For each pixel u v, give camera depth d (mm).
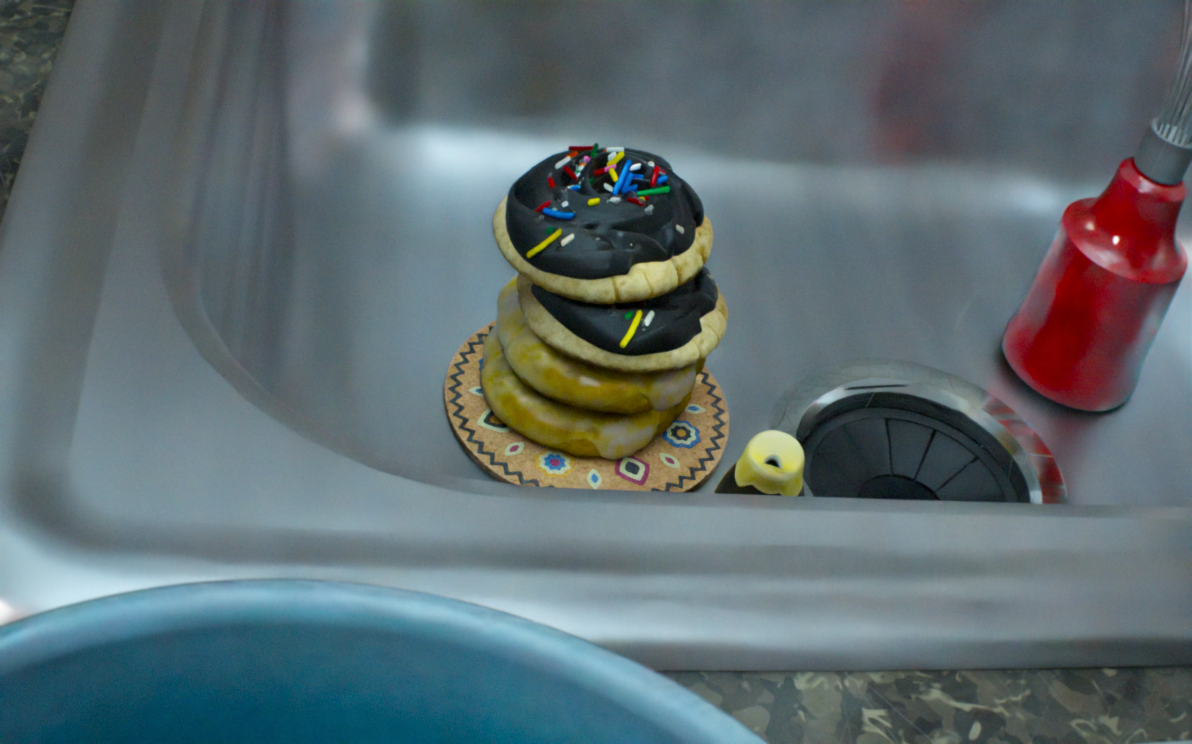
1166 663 254
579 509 253
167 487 240
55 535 226
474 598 232
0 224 285
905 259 632
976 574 255
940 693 242
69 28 332
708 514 258
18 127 308
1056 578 257
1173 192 532
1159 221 536
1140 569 264
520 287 502
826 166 652
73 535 227
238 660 137
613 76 621
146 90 320
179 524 235
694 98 632
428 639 136
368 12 581
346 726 146
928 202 659
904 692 241
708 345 489
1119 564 266
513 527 248
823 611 243
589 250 465
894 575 252
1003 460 570
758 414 550
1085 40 634
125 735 139
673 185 487
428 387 526
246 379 263
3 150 302
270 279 511
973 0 616
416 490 250
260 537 236
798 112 642
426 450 504
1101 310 552
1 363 249
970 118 655
